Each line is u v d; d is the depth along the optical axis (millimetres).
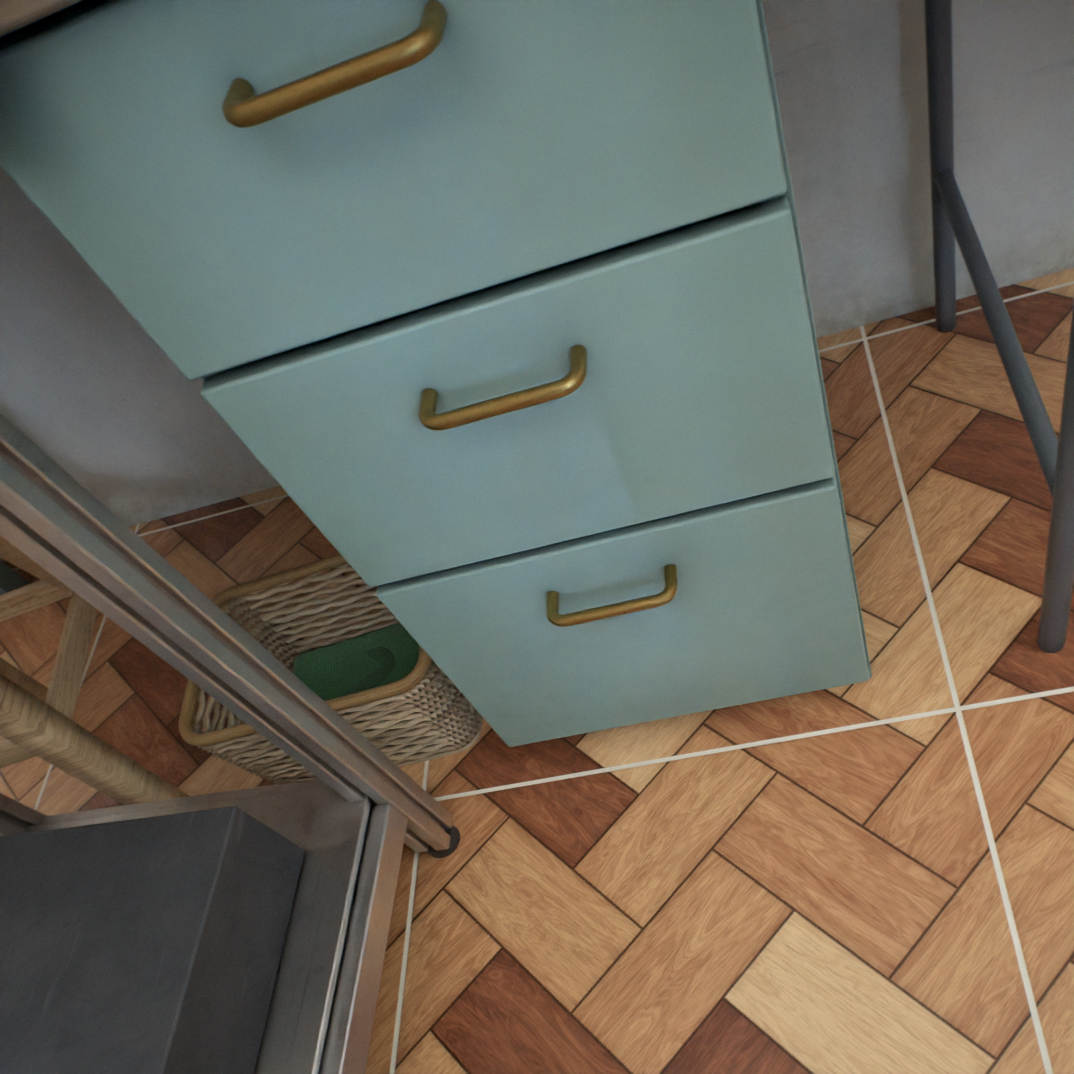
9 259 1110
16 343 1207
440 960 925
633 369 566
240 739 970
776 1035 791
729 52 421
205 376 582
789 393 584
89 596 606
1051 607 838
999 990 757
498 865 962
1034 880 793
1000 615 935
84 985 723
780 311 535
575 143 453
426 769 1056
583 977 871
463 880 965
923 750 885
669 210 483
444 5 403
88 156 452
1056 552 775
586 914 903
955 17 924
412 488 644
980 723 882
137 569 616
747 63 425
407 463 625
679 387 578
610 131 449
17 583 1464
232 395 574
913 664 937
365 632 1143
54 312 1171
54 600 1121
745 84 433
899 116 1001
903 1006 773
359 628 1134
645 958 862
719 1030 808
